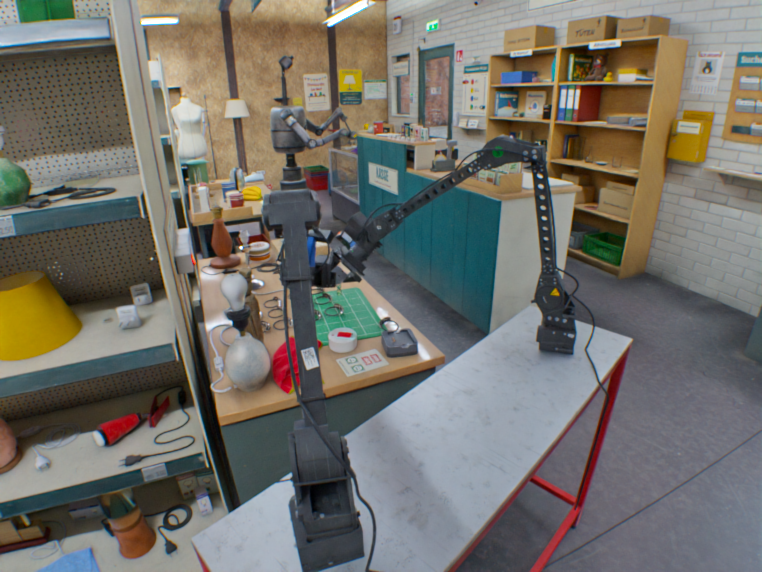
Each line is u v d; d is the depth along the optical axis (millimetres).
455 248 2920
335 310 1414
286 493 740
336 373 1095
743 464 1676
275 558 626
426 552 630
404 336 1199
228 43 6307
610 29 3210
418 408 940
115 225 1168
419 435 864
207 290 1601
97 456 1106
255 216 2862
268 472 1079
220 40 6253
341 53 7021
